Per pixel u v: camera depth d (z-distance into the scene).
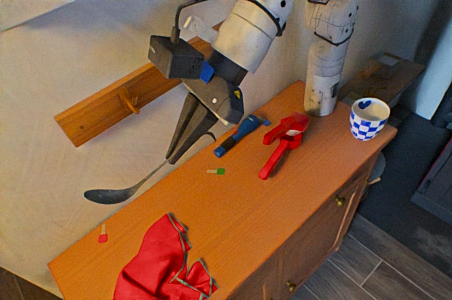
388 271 1.425
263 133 0.907
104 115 0.606
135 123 0.694
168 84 0.670
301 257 1.022
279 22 0.408
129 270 0.670
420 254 1.453
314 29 0.741
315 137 0.874
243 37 0.402
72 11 0.488
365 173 0.969
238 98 0.427
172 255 0.681
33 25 0.464
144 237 0.728
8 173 0.560
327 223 1.004
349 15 0.685
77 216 0.726
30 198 0.615
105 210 0.781
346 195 0.959
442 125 1.613
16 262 0.682
